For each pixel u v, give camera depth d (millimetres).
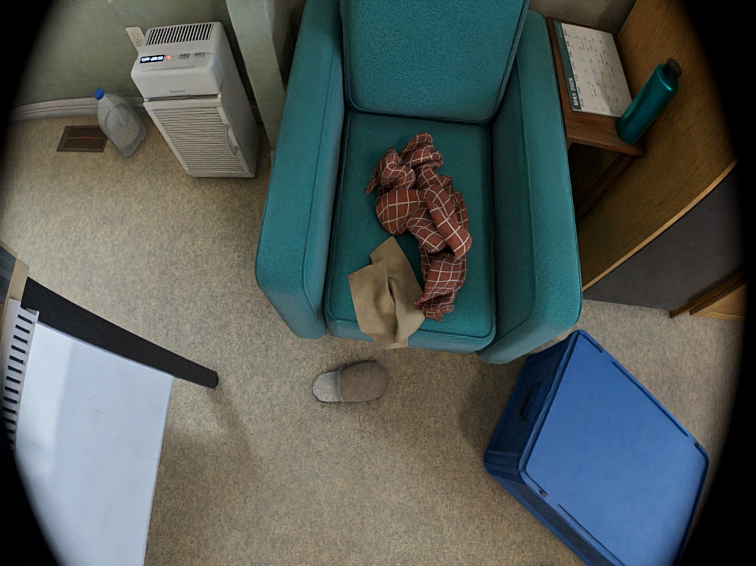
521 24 791
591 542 807
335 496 1132
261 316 1303
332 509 1120
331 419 1201
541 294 710
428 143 890
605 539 807
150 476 925
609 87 909
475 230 922
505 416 1190
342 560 1076
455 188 963
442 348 1083
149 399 986
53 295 523
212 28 1052
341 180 989
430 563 1073
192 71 1008
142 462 935
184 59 1015
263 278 728
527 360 1234
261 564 1069
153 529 1088
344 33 858
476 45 815
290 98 844
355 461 1163
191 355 1260
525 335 797
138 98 1498
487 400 1219
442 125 1015
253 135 1418
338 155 1023
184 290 1331
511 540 1089
